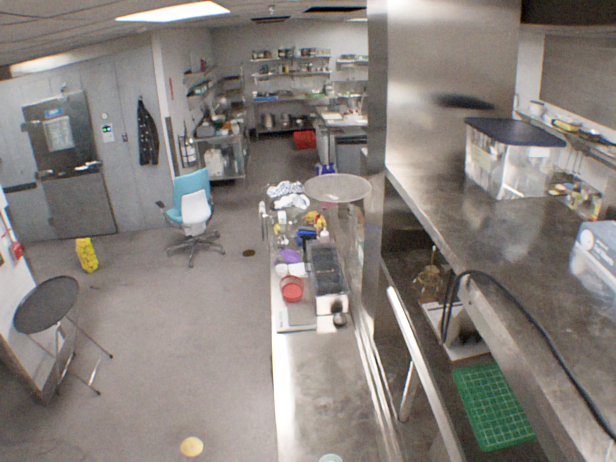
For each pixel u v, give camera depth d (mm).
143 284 3895
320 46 7877
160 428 2399
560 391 520
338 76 8272
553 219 1028
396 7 1134
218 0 1723
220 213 5258
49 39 1879
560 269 811
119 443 2253
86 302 3627
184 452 2239
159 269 4131
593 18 853
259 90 8283
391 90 1292
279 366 1857
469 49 1221
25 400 2478
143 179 4589
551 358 585
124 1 1133
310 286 2409
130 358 2981
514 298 726
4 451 2096
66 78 3770
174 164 4535
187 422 2459
